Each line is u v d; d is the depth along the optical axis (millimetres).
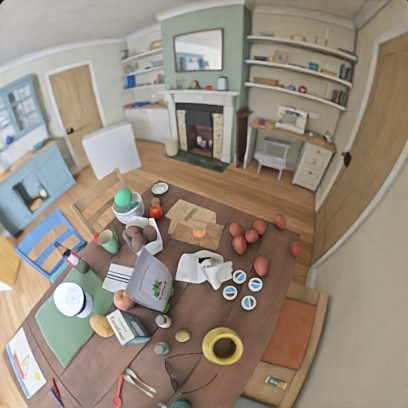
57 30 643
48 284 1095
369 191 689
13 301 813
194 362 364
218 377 325
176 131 2664
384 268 386
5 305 728
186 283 568
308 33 984
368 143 774
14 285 951
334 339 462
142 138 3402
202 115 2223
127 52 2077
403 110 340
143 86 2536
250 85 1740
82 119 2249
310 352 511
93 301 482
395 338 161
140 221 668
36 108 1267
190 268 603
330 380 288
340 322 501
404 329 148
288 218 1741
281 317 656
